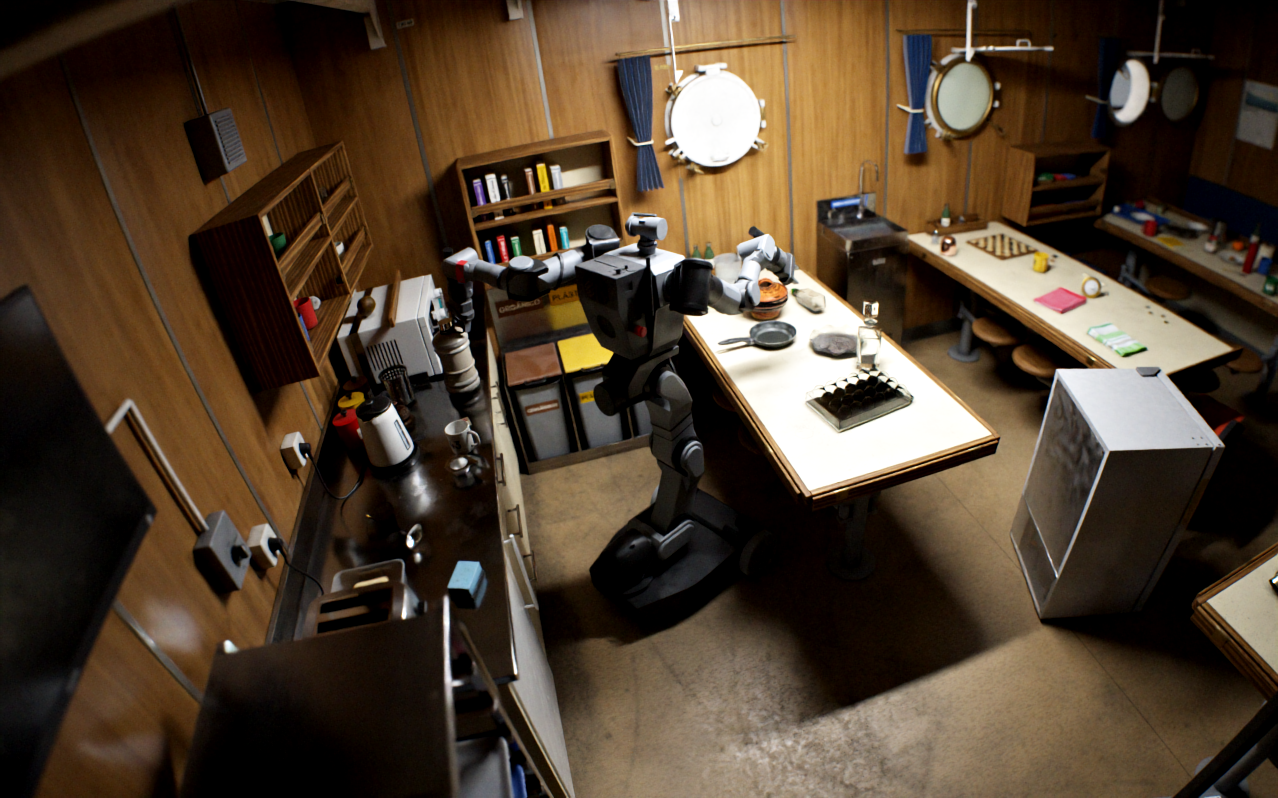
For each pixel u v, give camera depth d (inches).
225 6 67.53
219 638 45.95
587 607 101.98
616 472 129.75
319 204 76.66
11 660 21.46
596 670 91.67
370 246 101.56
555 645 96.26
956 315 157.40
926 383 91.12
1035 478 90.57
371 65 98.61
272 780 29.45
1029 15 118.13
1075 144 134.07
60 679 24.26
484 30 100.31
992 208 142.80
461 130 108.56
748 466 126.25
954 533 103.88
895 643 88.21
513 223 119.76
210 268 56.70
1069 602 82.97
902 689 81.76
